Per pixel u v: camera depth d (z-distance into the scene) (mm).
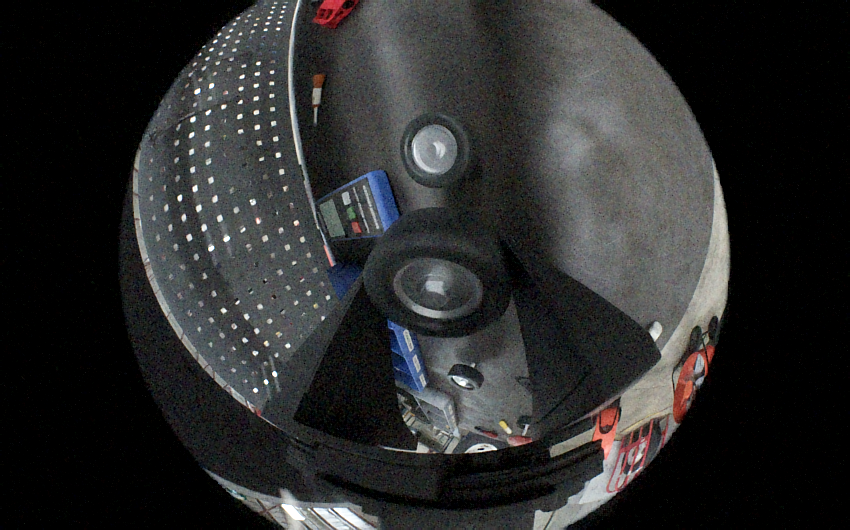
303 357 50
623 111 53
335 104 197
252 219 257
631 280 105
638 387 650
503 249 72
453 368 273
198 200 151
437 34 93
